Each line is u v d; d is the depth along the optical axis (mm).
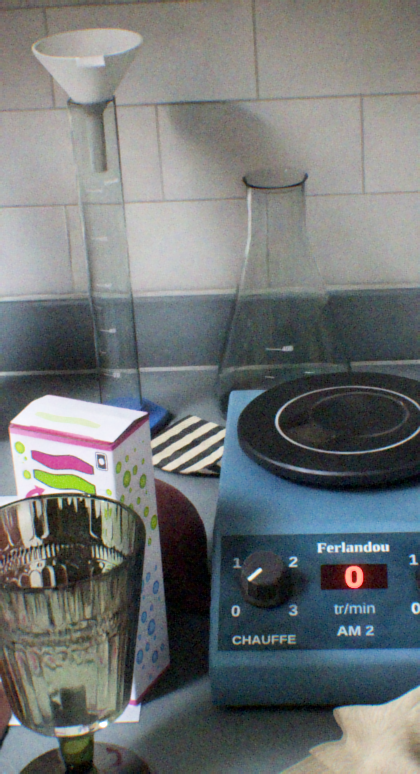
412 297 1241
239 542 909
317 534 908
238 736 862
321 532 909
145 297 1260
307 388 1031
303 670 860
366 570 890
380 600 877
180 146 1211
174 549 945
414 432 968
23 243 1254
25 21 1179
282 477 964
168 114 1201
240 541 910
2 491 1120
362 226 1229
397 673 857
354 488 947
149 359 1278
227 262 1249
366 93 1185
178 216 1236
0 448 1178
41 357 1284
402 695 863
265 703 871
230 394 1073
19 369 1289
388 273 1244
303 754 845
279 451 958
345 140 1201
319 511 926
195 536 957
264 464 954
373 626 867
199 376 1266
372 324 1252
